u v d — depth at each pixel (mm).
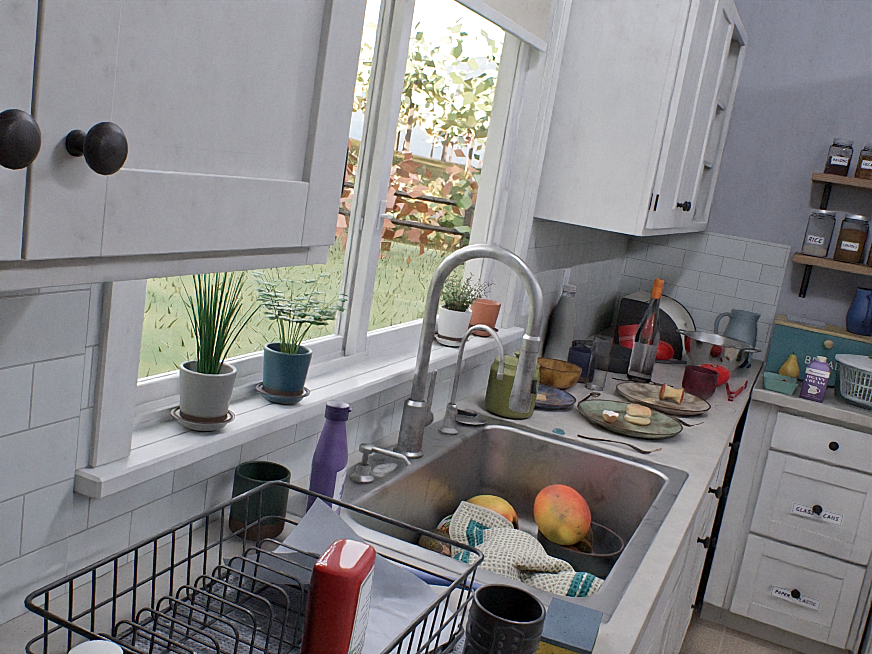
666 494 1748
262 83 678
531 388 1614
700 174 2873
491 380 2115
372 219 1693
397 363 1800
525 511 2025
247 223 687
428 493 1752
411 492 1670
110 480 1033
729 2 2630
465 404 2168
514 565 1587
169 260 645
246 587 1137
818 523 2923
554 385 2434
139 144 574
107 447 1055
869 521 2850
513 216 2330
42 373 950
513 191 2322
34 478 973
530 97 2275
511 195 2325
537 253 2516
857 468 2847
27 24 470
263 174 705
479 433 1978
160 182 589
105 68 525
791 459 2928
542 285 2636
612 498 1941
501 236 2318
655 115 2239
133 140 569
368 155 1682
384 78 1652
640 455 1985
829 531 2911
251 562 1007
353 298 1730
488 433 2015
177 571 1153
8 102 470
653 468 1902
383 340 1847
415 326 1984
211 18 610
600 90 2289
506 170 2299
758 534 3018
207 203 638
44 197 505
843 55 3254
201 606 1037
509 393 2083
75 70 505
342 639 736
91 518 1070
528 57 2258
